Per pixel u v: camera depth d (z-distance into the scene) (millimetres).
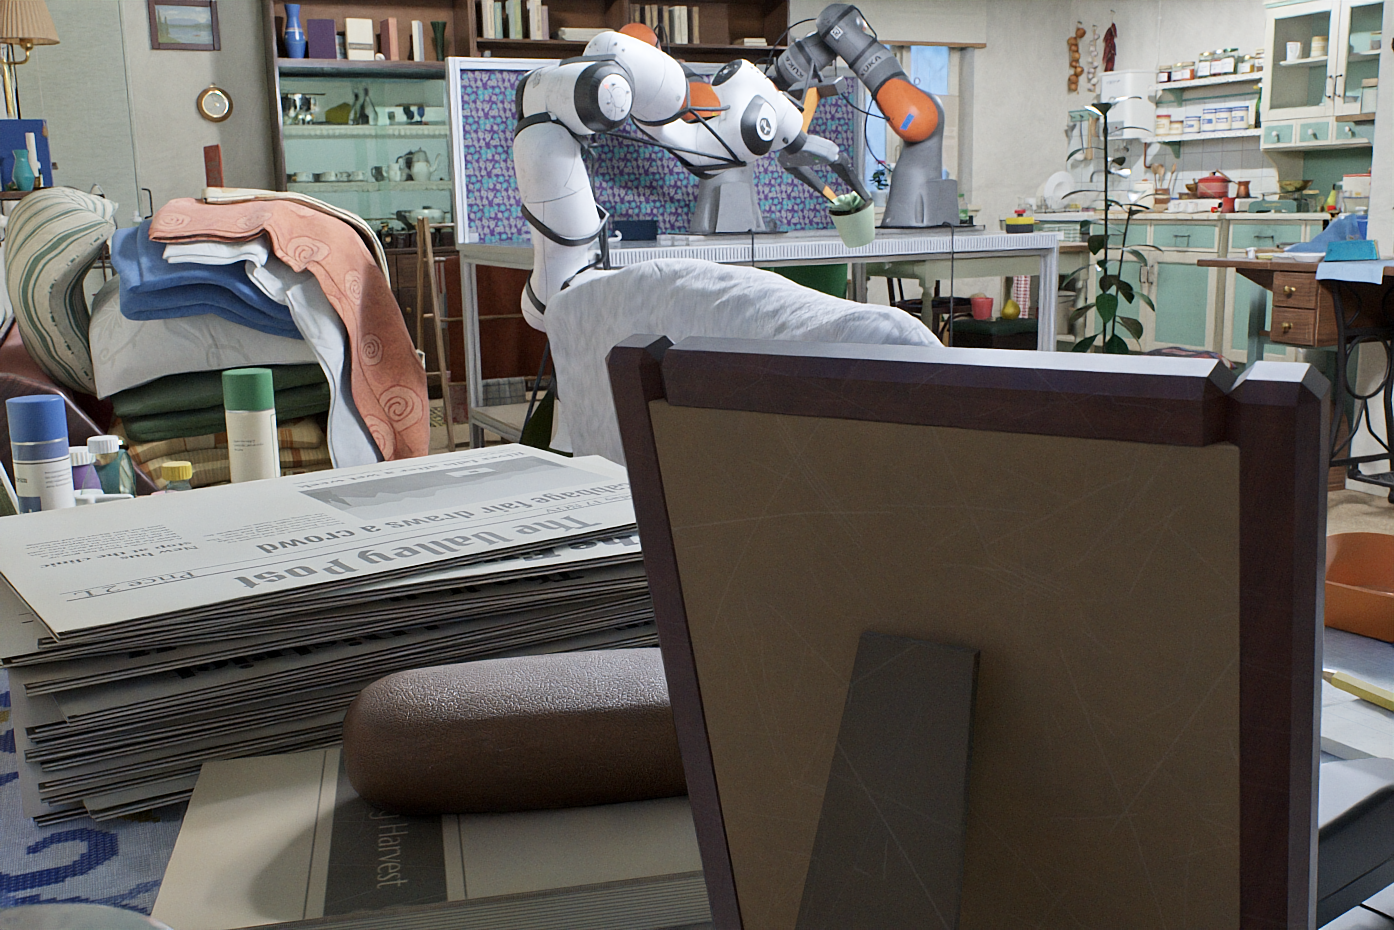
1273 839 242
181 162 6760
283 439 2143
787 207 5651
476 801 422
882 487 257
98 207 2374
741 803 316
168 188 6755
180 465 1486
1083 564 241
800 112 2511
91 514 630
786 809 309
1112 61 8411
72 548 567
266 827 428
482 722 422
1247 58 7369
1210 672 236
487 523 592
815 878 265
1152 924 265
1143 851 259
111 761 487
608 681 441
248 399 1637
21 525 610
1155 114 8178
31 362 2265
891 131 8580
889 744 261
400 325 2182
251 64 6817
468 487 666
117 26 5952
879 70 4460
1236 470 218
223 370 2180
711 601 295
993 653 259
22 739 481
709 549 289
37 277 2066
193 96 6732
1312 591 222
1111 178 8579
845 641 278
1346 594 639
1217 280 7156
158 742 496
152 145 6693
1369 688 551
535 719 424
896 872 256
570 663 453
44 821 482
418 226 5361
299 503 641
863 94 5674
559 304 1818
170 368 2095
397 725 421
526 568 542
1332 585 642
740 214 4119
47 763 478
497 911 388
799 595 280
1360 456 4162
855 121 5706
